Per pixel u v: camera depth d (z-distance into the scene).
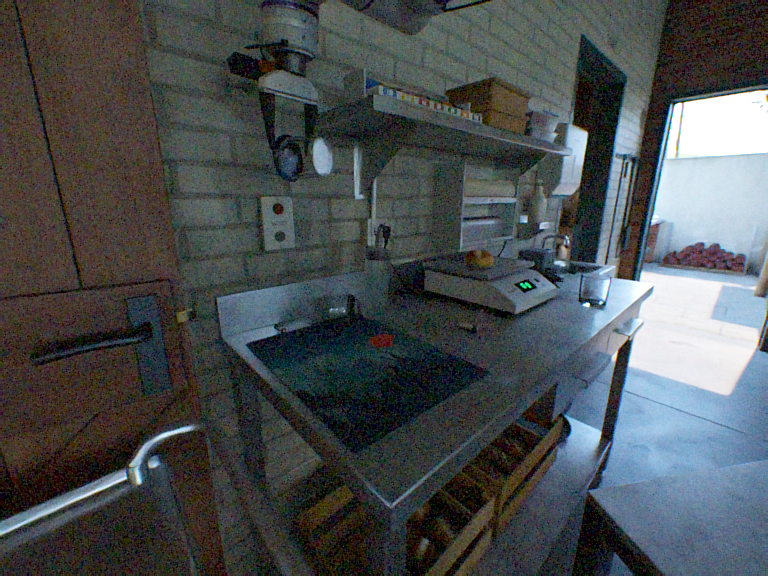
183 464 0.620
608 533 0.446
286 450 0.975
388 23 0.579
